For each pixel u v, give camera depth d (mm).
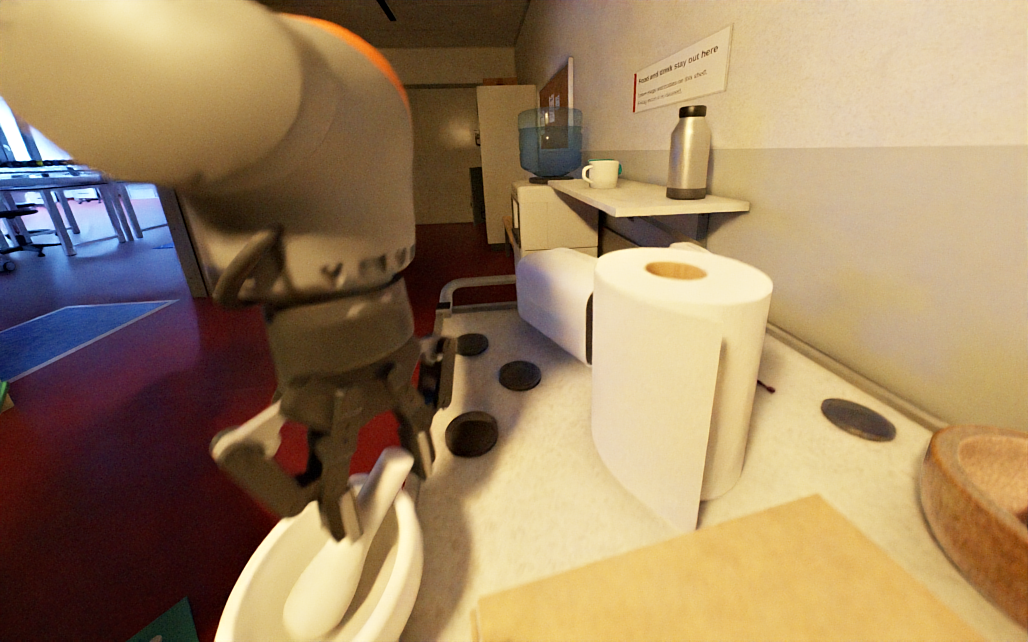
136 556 775
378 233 173
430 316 1875
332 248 158
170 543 800
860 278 459
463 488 283
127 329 1836
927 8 372
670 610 165
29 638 646
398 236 185
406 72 3844
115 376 1434
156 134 110
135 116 107
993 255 337
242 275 145
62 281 2628
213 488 930
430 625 201
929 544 234
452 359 242
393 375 199
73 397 1312
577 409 365
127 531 829
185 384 1368
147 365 1504
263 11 119
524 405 373
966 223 354
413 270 2625
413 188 4174
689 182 667
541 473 294
